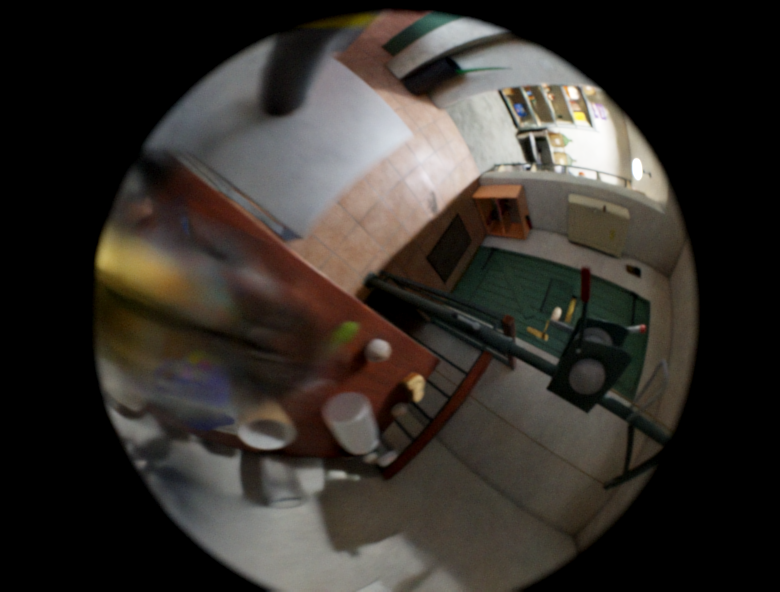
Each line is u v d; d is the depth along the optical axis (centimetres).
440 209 138.9
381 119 23.4
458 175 135.4
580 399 28.5
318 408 39.9
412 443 58.0
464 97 67.4
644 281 48.2
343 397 37.2
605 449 36.5
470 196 154.3
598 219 70.2
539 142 166.5
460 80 51.2
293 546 11.0
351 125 21.5
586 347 25.6
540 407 88.8
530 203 131.1
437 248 152.3
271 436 24.9
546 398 89.0
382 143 26.5
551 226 132.7
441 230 148.3
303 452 42.0
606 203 57.1
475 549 21.6
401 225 124.1
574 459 51.0
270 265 24.2
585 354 26.1
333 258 105.4
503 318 62.2
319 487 35.2
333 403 35.5
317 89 13.3
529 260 145.1
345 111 19.2
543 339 109.9
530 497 54.4
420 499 49.4
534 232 152.1
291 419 36.0
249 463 26.7
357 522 28.1
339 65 10.6
